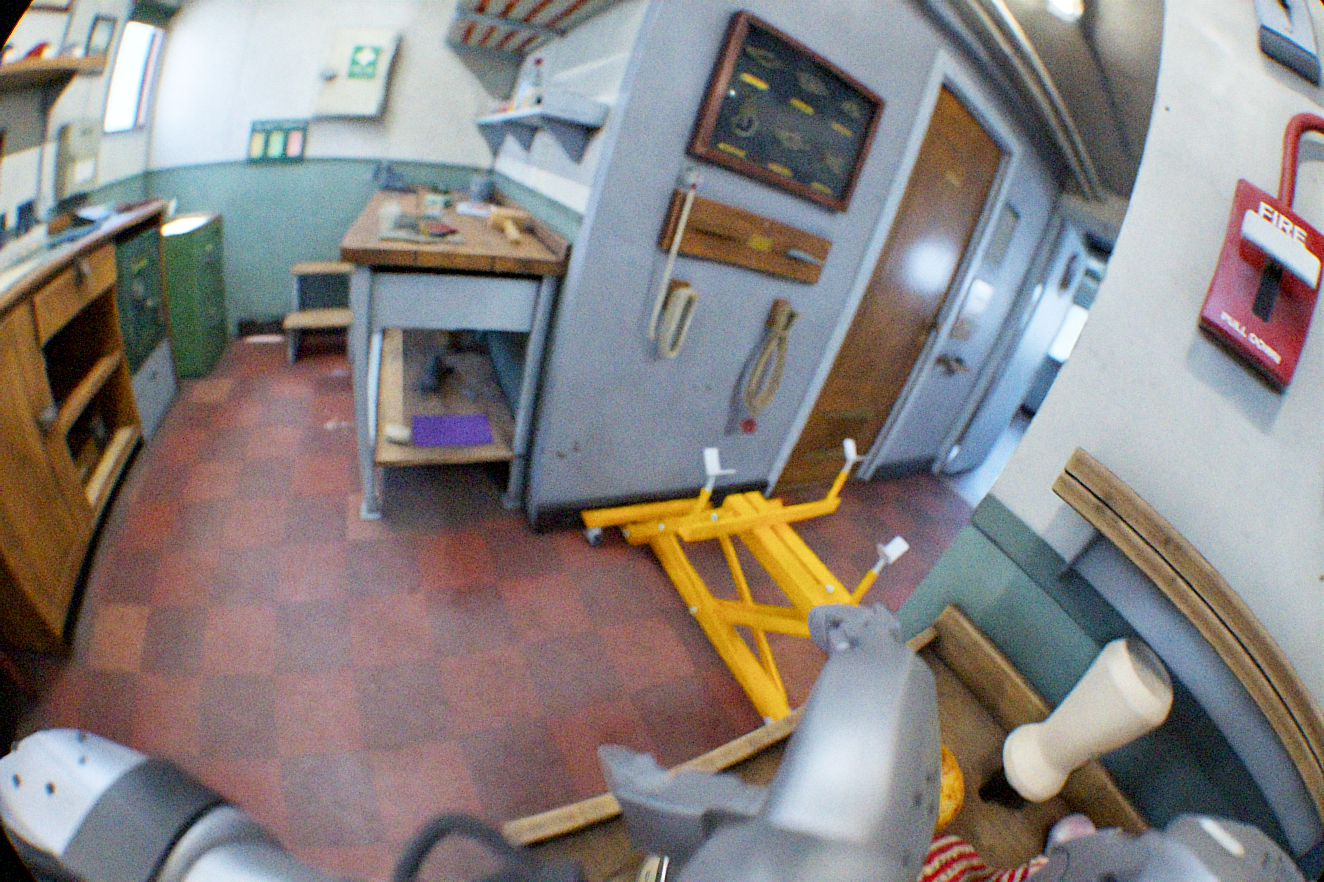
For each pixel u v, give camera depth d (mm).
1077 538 294
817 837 71
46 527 402
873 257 1571
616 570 1515
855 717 106
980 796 255
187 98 996
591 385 1343
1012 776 220
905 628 439
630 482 1656
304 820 552
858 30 992
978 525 373
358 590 1108
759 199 1232
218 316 1579
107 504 788
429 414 1543
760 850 70
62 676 328
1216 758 133
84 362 728
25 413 331
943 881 159
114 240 775
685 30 844
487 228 1347
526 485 1597
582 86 1146
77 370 685
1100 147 1369
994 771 254
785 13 893
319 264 1923
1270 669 79
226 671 720
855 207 1404
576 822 190
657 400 1497
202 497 1072
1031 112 1504
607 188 1025
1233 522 173
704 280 1315
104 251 622
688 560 1653
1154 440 237
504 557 1411
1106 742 170
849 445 1221
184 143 1132
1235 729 128
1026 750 225
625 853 196
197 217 1348
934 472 2994
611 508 1649
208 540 971
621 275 1185
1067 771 197
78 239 487
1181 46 123
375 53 1405
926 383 2321
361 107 1542
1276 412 140
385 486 1477
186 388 1418
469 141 2037
